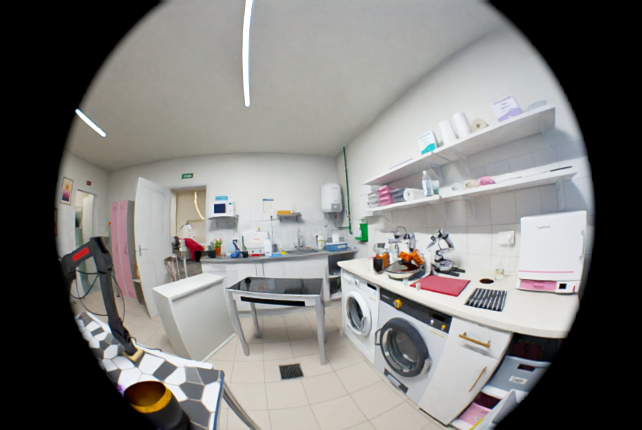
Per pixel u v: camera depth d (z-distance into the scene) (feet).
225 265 6.043
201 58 2.034
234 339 4.432
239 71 3.019
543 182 0.873
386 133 5.535
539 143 0.881
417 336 2.093
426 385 1.561
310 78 3.818
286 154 9.170
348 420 1.517
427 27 1.456
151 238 5.027
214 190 7.707
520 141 1.341
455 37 1.355
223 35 1.635
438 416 0.790
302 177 9.393
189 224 18.690
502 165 1.916
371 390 2.382
